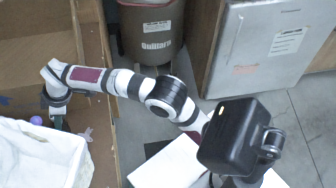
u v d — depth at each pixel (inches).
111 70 29.04
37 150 38.75
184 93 27.57
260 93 87.68
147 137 81.56
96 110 45.27
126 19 69.33
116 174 41.60
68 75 30.97
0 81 46.60
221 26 62.63
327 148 81.61
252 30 63.16
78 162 33.90
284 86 85.36
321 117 85.17
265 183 45.87
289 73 79.96
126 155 79.46
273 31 64.56
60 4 46.15
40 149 38.74
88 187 40.81
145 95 27.54
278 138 17.75
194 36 81.79
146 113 84.31
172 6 65.34
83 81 30.02
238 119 18.28
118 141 80.91
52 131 35.07
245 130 17.89
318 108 86.25
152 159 46.89
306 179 78.16
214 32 64.41
